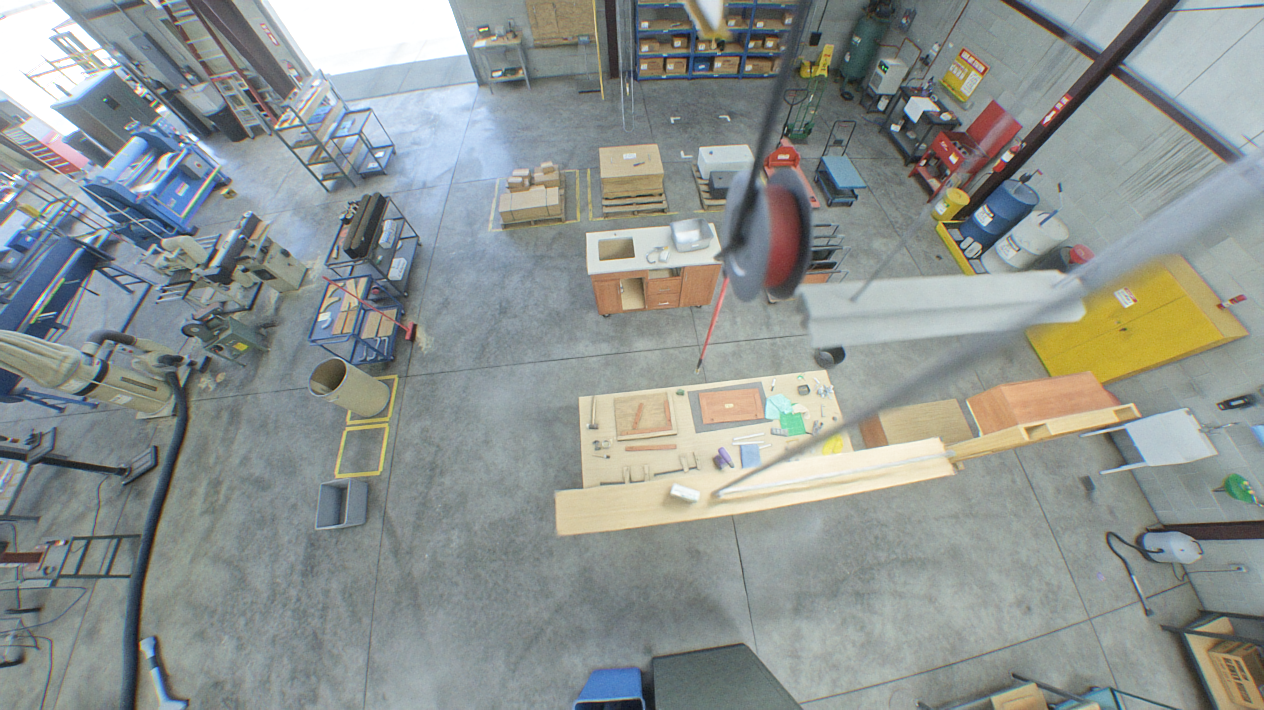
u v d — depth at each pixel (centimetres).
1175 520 319.4
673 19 666.2
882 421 350.6
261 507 342.8
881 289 109.8
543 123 651.4
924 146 597.4
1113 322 342.0
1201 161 274.1
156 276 493.3
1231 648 250.6
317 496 350.1
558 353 428.3
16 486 310.2
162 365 369.7
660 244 374.4
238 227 402.3
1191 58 271.5
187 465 359.9
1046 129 403.1
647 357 426.4
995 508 347.1
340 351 429.2
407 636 297.2
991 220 462.7
